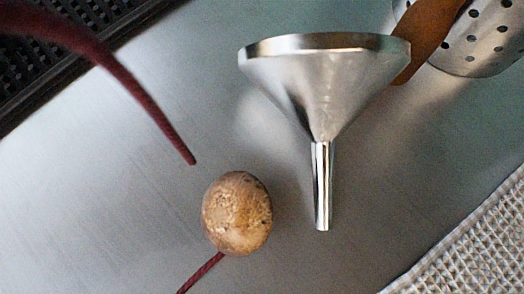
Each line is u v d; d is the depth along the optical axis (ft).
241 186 0.555
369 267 0.638
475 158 0.726
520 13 0.548
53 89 0.705
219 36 0.775
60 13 0.747
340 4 0.831
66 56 0.722
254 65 0.513
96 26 0.744
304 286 0.619
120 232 0.624
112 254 0.610
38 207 0.624
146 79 0.728
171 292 0.598
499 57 0.685
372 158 0.708
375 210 0.674
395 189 0.690
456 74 0.780
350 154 0.707
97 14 0.757
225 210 0.545
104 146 0.674
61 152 0.663
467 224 0.670
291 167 0.689
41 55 0.714
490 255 0.652
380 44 0.453
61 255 0.601
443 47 0.803
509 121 0.764
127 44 0.752
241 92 0.734
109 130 0.685
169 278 0.606
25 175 0.641
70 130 0.679
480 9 0.587
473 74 0.765
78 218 0.625
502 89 0.792
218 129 0.703
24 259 0.591
